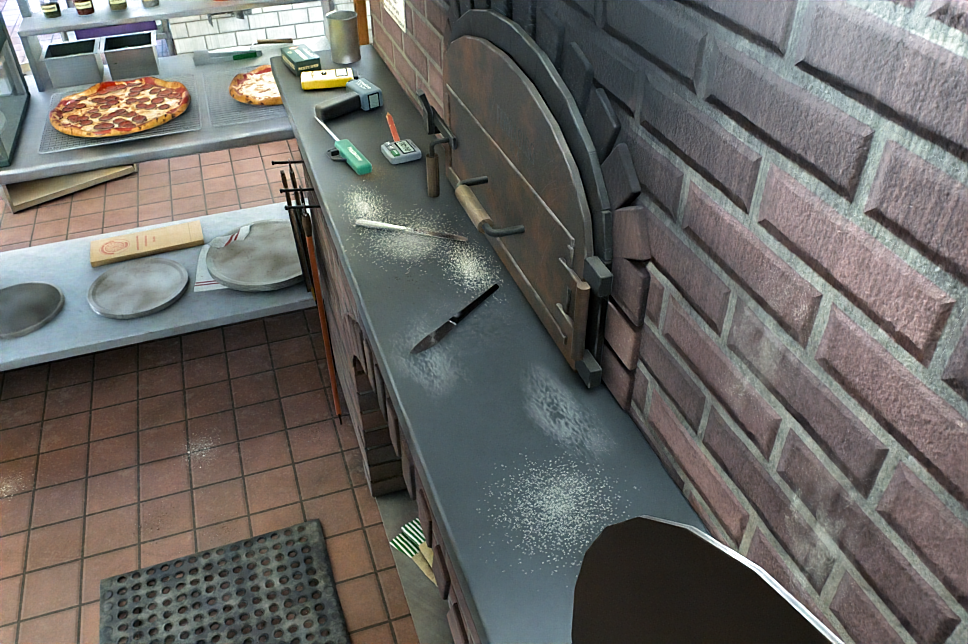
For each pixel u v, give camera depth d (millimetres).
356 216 1416
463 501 912
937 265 504
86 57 2463
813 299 629
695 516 892
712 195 735
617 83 865
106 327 2524
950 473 529
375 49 2102
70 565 2109
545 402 1039
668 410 915
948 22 457
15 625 1967
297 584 2053
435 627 1962
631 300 922
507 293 1230
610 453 968
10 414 2564
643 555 181
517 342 1136
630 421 1011
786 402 692
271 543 2154
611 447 976
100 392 2646
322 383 2675
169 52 4891
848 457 627
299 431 2500
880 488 599
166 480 2343
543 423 1009
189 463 2396
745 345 735
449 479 938
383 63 2015
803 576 722
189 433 2495
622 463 955
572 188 950
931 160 491
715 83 693
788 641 131
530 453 969
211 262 2760
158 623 1964
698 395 840
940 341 514
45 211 3602
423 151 1618
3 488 2319
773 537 757
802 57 581
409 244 1342
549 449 974
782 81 608
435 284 1250
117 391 2649
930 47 473
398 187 1499
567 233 987
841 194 574
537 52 1003
